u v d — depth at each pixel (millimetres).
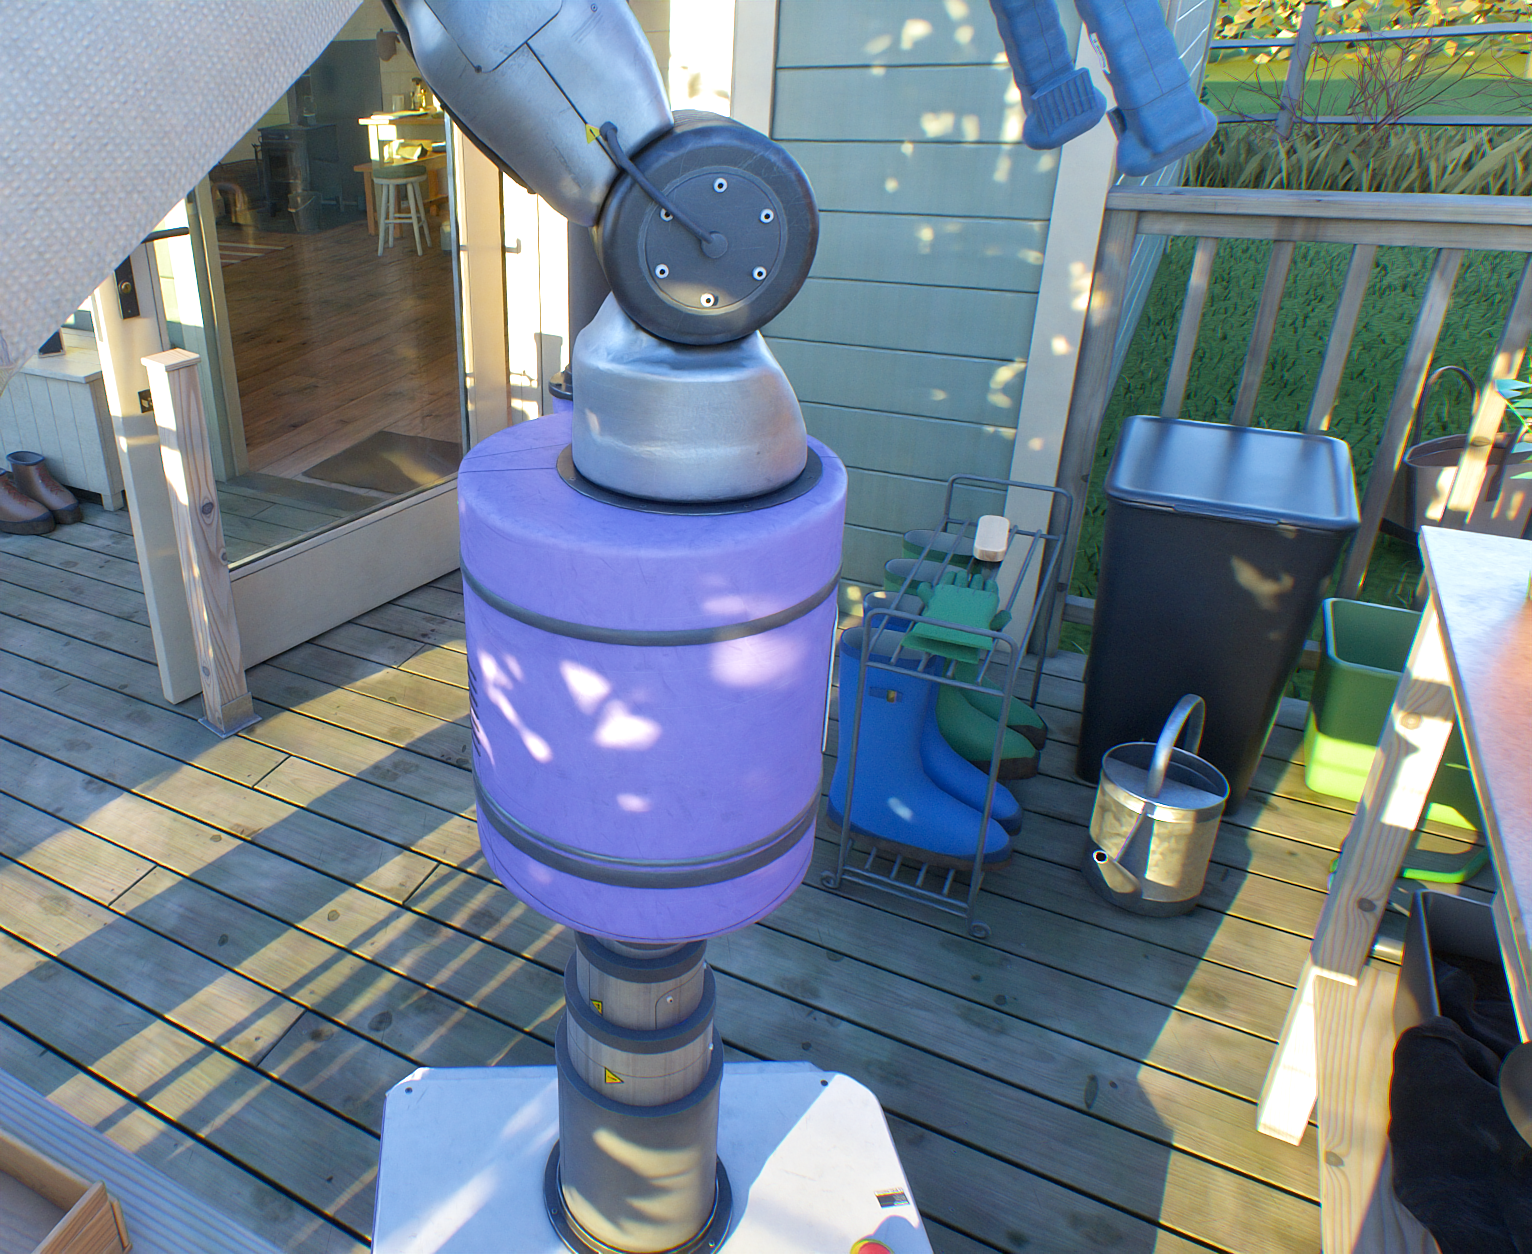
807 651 825
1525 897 738
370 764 2337
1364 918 1338
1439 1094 1072
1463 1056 1097
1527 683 948
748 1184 1224
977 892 1839
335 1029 1738
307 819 2189
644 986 1023
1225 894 1894
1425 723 1229
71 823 2221
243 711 2476
